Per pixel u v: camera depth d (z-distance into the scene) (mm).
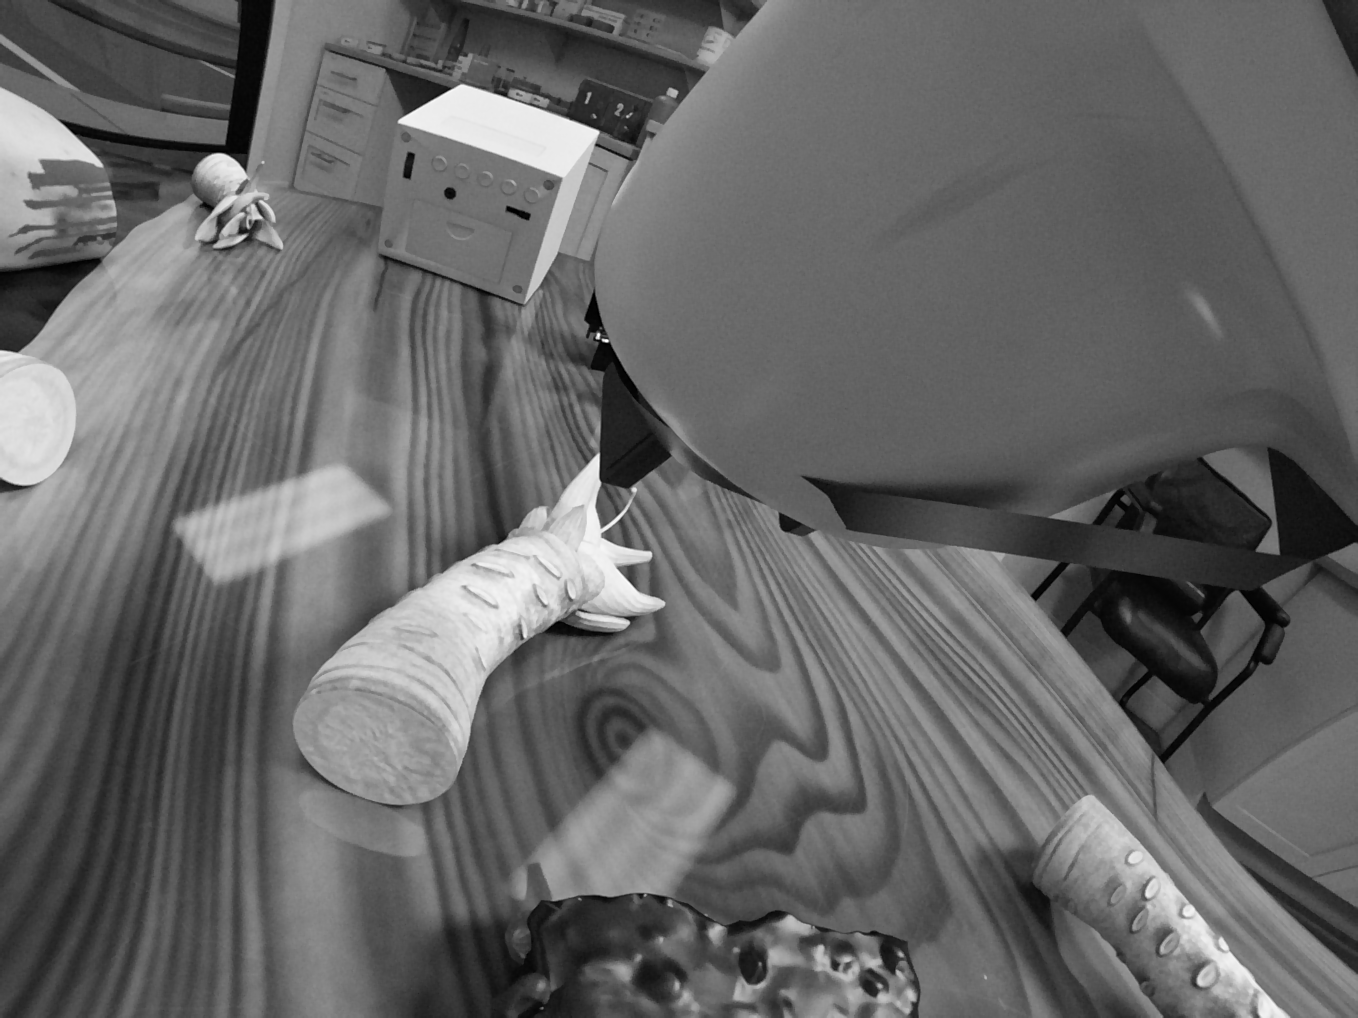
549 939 94
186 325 217
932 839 172
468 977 99
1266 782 1386
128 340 193
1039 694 268
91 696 102
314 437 200
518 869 121
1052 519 52
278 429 195
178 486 156
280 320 250
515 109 357
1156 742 1953
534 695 159
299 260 307
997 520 56
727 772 165
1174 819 230
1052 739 242
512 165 311
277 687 128
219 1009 75
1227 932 182
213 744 110
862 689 218
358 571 165
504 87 2352
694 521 260
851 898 146
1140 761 259
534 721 153
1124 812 220
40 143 180
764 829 154
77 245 204
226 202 278
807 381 51
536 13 1996
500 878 118
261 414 197
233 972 80
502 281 366
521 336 339
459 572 147
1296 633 1535
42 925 74
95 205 203
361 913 99
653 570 223
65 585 115
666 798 151
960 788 195
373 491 193
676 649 196
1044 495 58
